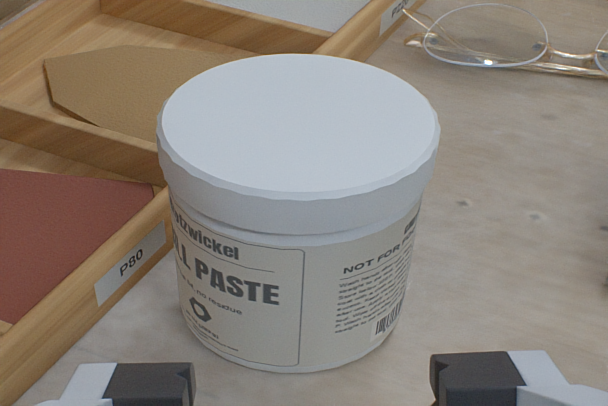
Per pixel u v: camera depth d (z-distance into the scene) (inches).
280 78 12.81
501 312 15.26
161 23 19.84
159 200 15.20
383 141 11.97
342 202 11.46
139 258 15.18
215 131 12.05
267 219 11.64
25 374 13.85
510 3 21.24
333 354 13.98
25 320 13.52
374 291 13.24
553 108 18.77
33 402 13.97
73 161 17.16
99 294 14.61
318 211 11.53
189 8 19.26
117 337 14.80
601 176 17.46
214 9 19.03
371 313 13.62
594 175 17.48
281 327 13.35
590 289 15.62
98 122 17.61
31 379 14.05
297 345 13.67
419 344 14.80
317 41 18.60
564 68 19.37
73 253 15.40
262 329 13.46
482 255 16.09
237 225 11.86
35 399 14.01
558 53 18.78
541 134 18.23
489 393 5.52
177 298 15.35
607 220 16.70
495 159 17.73
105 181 16.55
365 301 13.31
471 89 19.13
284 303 12.94
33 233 15.69
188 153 11.76
